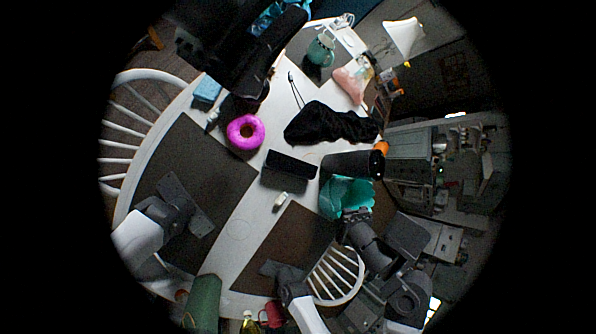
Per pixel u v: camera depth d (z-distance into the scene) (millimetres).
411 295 61
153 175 170
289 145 354
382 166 255
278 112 335
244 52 62
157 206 107
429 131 1055
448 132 914
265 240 315
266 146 322
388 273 114
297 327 939
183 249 195
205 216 232
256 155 309
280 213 341
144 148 155
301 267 373
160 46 385
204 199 240
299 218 369
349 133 447
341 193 307
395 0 322
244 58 64
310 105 351
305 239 380
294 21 58
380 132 606
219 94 252
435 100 1388
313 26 391
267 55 69
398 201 2270
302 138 354
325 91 418
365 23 642
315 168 337
